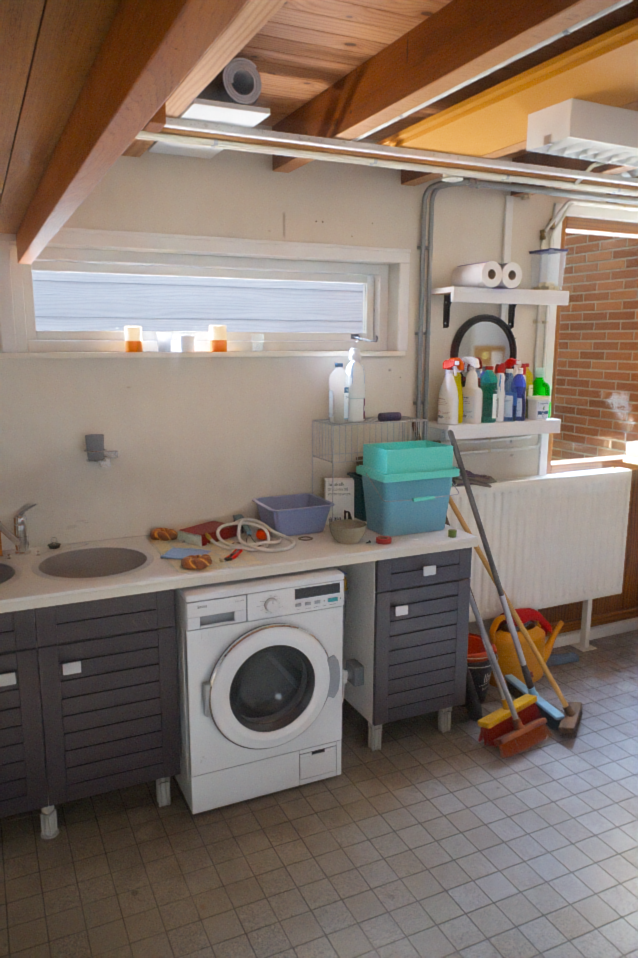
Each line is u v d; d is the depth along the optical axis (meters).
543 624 3.742
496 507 3.632
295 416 3.220
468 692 3.198
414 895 2.283
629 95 2.048
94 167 1.163
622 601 4.372
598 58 1.779
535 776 2.907
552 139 2.146
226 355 3.000
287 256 3.068
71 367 2.794
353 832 2.574
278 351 3.181
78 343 2.874
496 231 3.494
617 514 4.007
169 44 0.677
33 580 2.454
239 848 2.493
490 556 3.202
